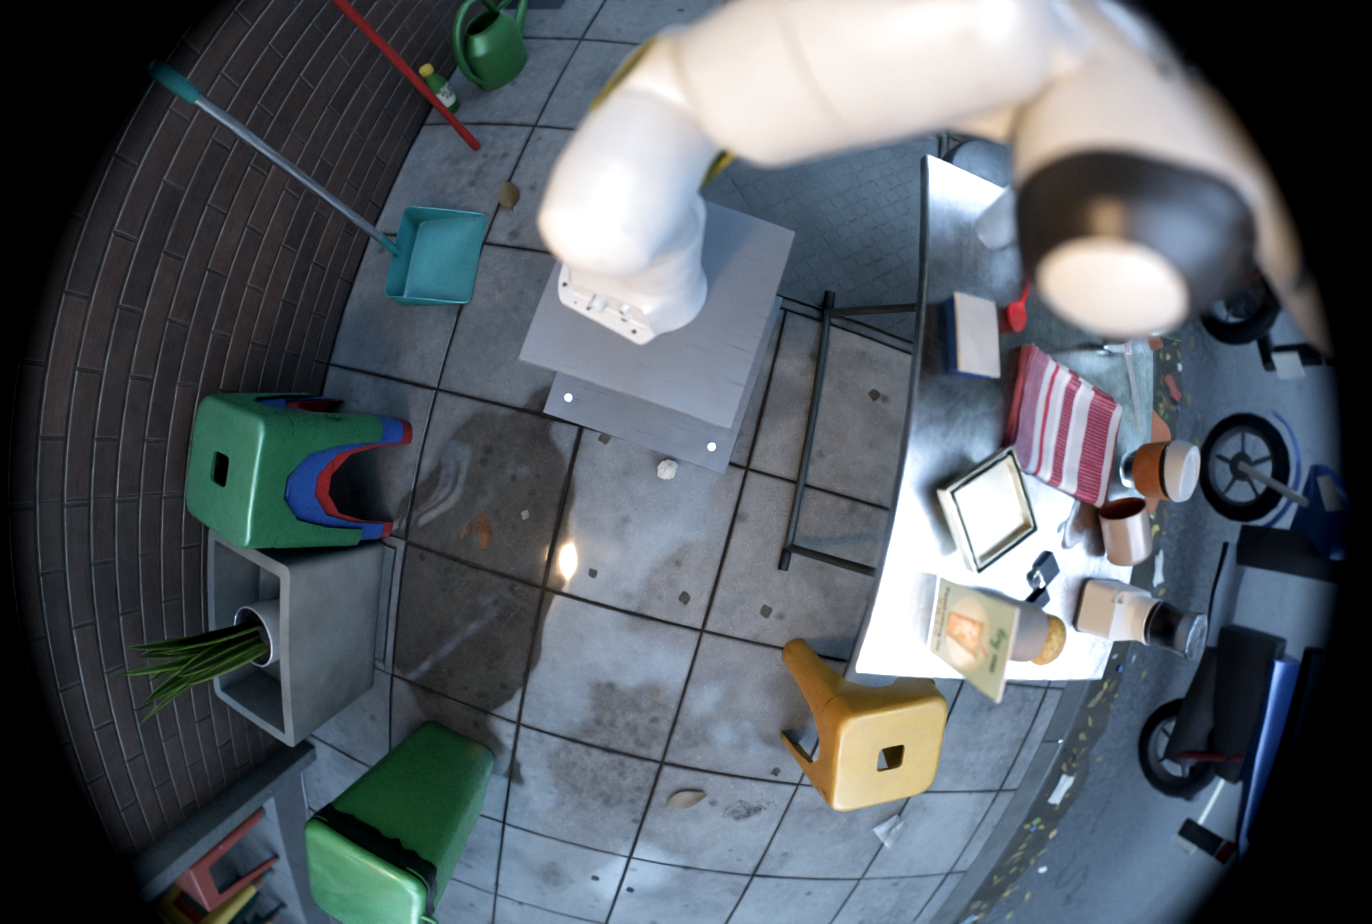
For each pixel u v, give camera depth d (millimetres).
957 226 484
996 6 80
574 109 999
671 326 630
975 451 498
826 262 1024
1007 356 492
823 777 793
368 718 1081
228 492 584
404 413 1038
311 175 713
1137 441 498
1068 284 134
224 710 763
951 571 506
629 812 1094
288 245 741
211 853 782
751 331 643
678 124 262
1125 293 113
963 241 485
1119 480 501
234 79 386
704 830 1098
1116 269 109
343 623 902
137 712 477
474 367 1034
